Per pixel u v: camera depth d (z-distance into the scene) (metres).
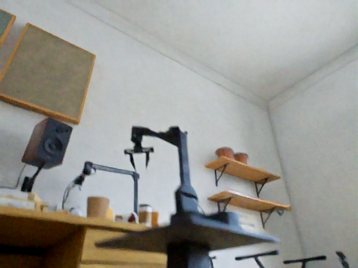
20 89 1.783
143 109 2.489
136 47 2.843
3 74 1.756
